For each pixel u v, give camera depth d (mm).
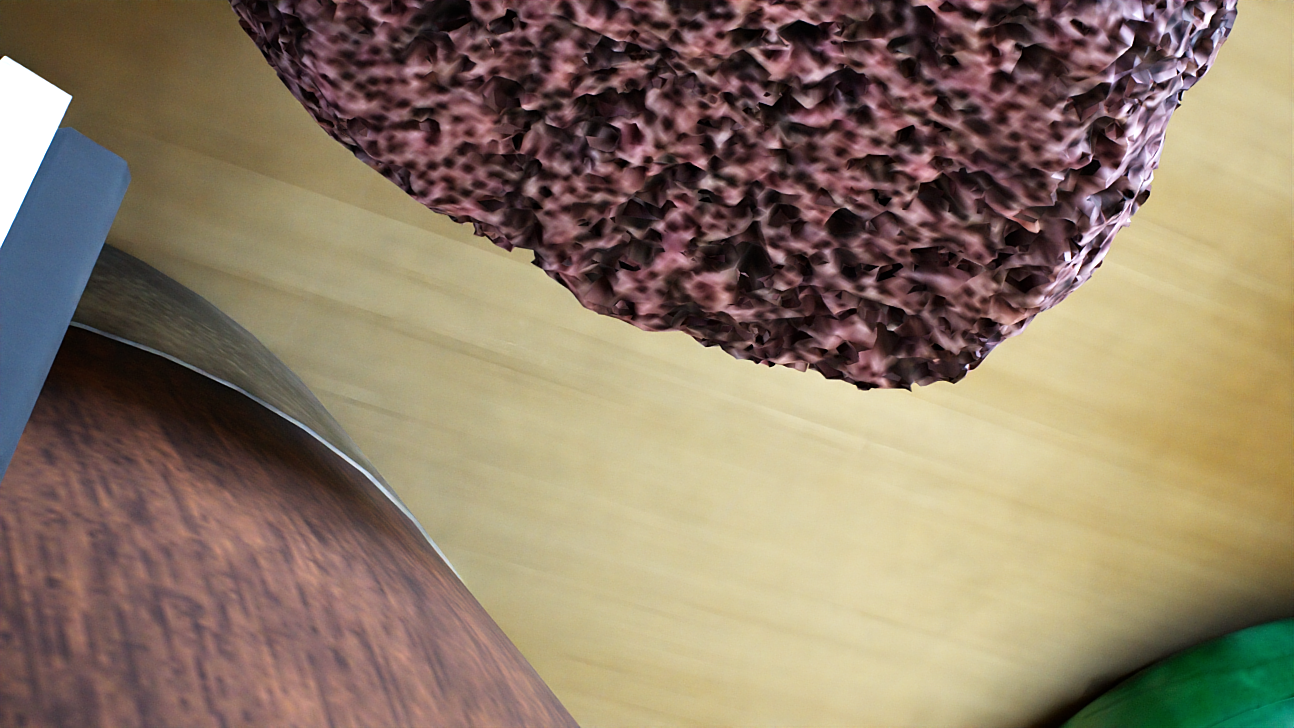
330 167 205
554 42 153
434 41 154
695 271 167
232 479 164
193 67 198
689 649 242
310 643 150
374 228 209
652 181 162
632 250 167
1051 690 258
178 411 172
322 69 156
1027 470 242
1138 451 244
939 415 235
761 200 162
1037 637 254
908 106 154
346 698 147
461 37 153
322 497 172
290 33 158
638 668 242
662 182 162
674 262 167
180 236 205
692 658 243
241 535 157
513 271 215
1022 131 154
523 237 167
